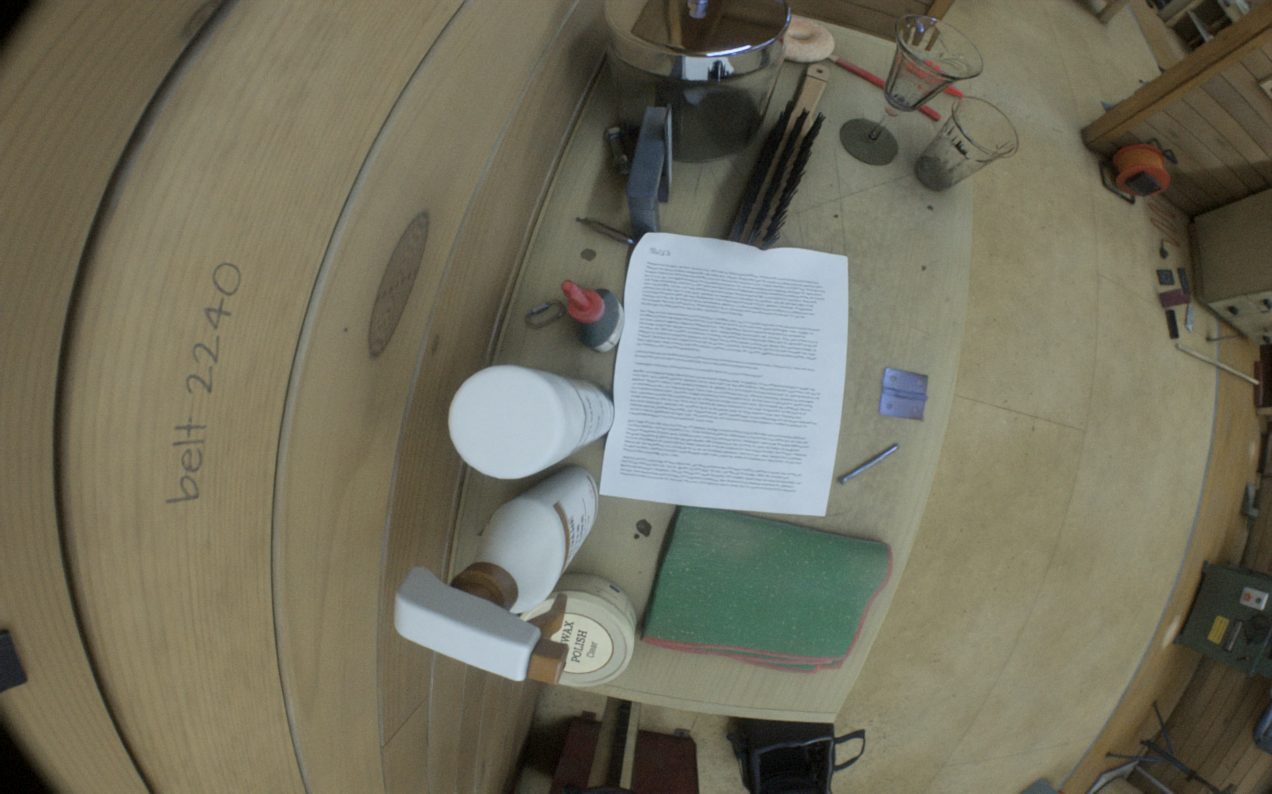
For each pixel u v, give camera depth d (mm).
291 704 169
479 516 408
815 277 411
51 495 54
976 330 1295
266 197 128
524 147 341
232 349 134
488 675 617
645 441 407
